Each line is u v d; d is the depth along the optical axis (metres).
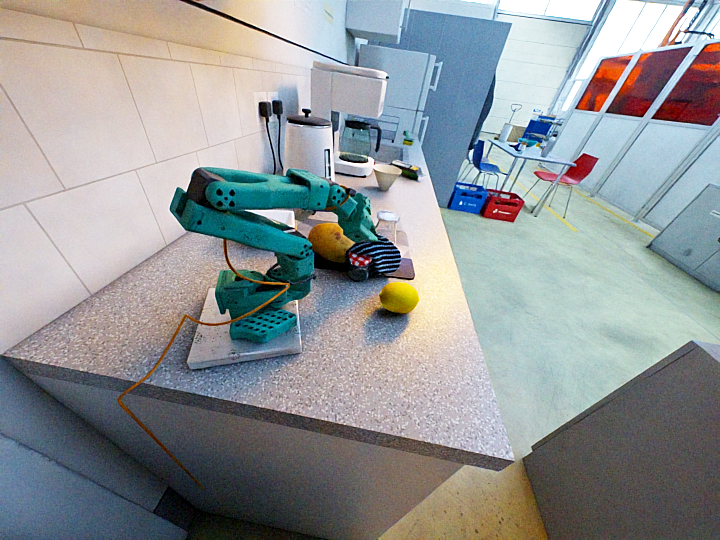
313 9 1.029
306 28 0.994
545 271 2.367
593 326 1.832
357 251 0.457
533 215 3.552
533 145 3.733
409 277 0.517
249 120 0.707
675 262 2.817
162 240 0.492
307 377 0.324
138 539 0.590
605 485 0.746
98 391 0.330
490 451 0.282
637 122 4.099
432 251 0.619
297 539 0.823
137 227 0.436
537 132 8.052
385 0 1.462
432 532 0.875
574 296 2.102
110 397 0.337
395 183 1.017
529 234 3.007
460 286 0.519
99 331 0.340
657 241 3.011
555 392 1.365
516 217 3.408
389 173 0.852
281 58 0.841
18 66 0.273
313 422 0.294
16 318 0.307
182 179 0.513
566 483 0.868
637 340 1.772
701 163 3.173
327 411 0.294
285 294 0.347
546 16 9.461
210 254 0.501
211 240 0.540
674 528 0.588
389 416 0.298
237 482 0.530
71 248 0.348
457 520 0.907
